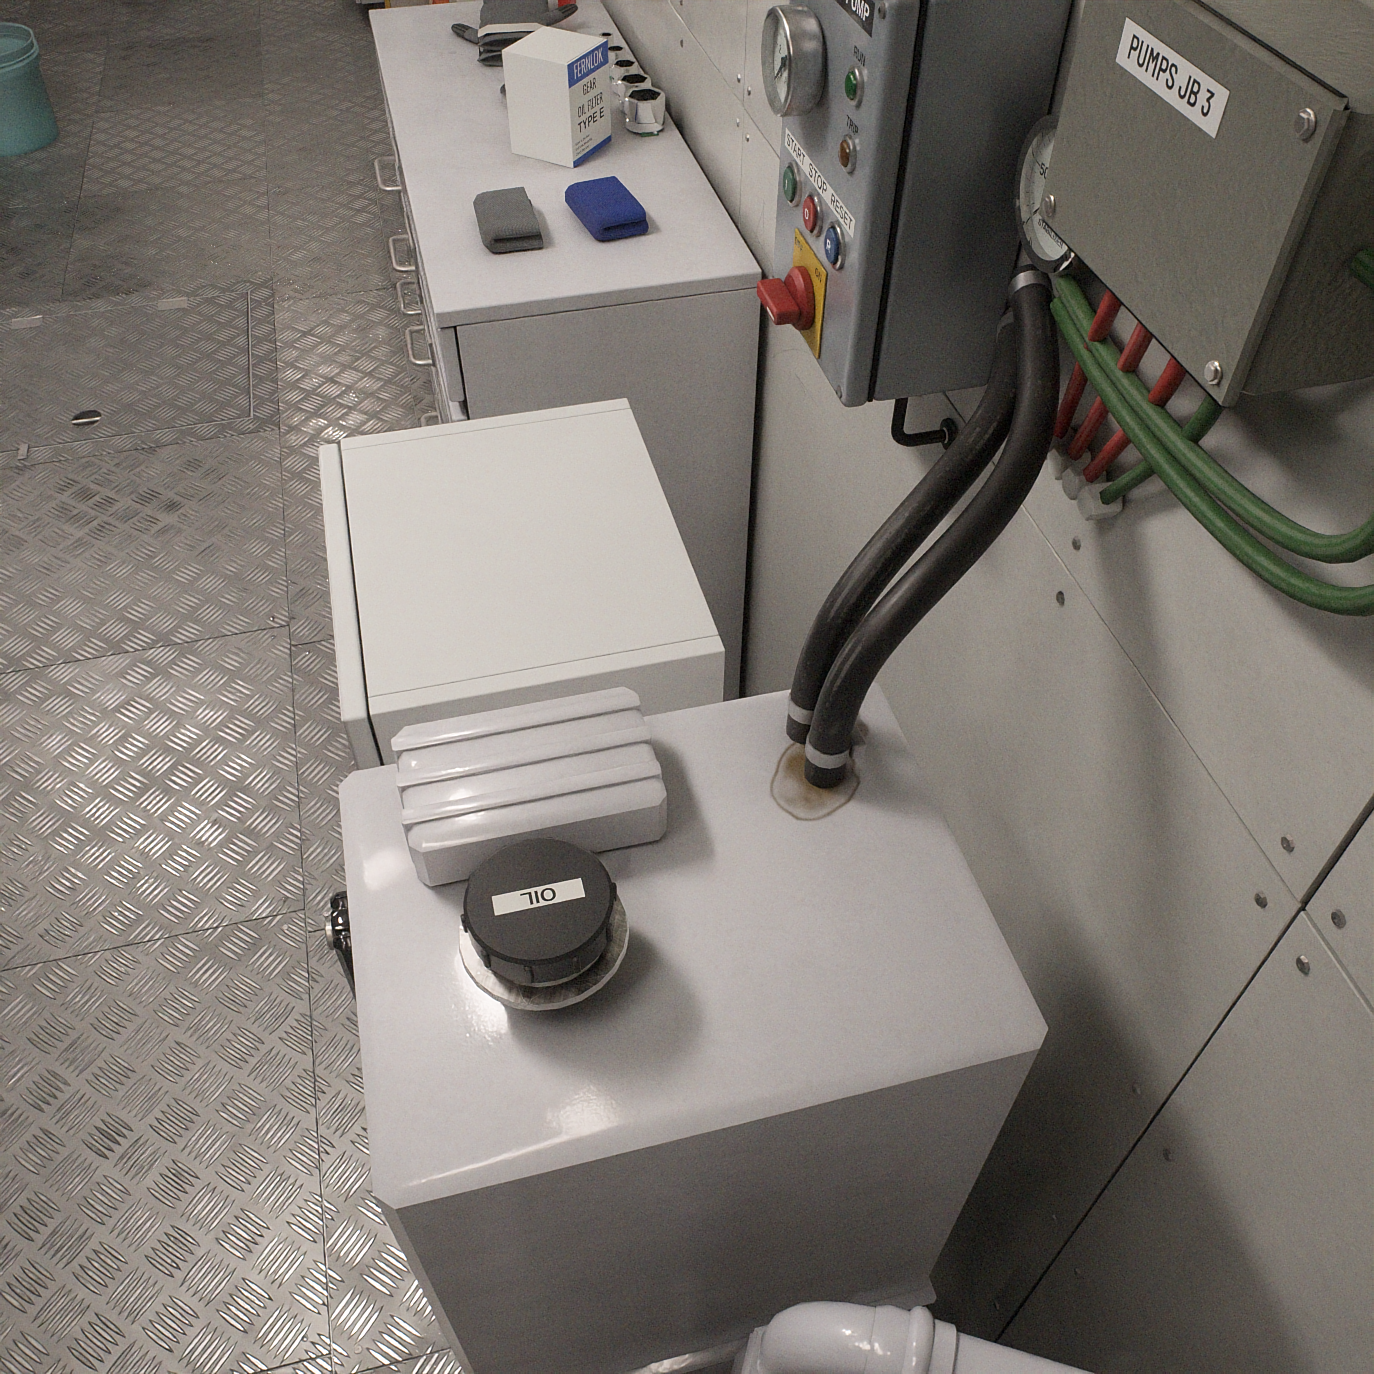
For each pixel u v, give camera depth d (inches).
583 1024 24.75
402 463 39.17
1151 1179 33.77
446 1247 24.49
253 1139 63.58
